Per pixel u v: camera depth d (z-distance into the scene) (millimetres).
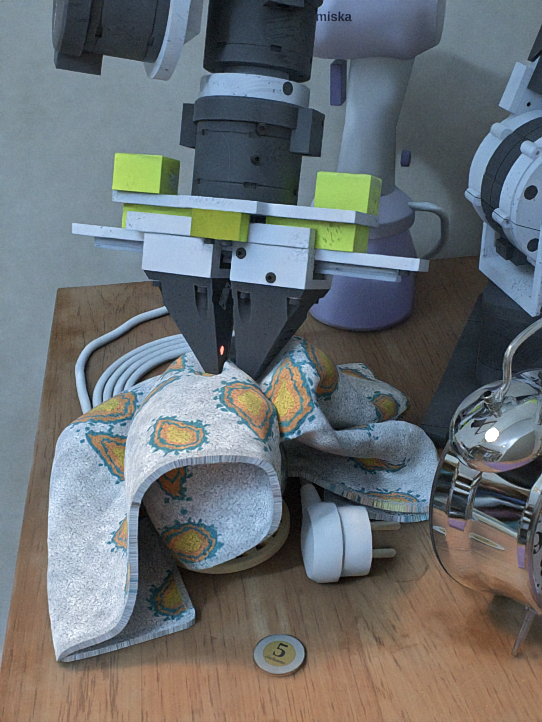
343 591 487
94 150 802
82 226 525
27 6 736
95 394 646
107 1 430
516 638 444
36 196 816
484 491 418
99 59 461
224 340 512
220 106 462
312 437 482
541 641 455
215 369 510
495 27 792
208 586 493
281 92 463
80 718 423
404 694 430
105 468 549
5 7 734
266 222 478
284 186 474
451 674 439
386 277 462
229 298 510
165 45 444
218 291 497
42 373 907
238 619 472
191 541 465
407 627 465
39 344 891
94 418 563
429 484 547
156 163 487
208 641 460
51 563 488
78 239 841
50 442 609
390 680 437
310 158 831
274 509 450
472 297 773
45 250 843
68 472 533
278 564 506
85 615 459
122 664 449
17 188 810
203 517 462
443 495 430
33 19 741
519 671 440
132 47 451
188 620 466
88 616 458
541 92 556
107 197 825
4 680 442
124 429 567
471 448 399
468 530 426
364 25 607
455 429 411
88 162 806
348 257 463
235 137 463
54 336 733
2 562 1023
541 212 550
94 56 460
